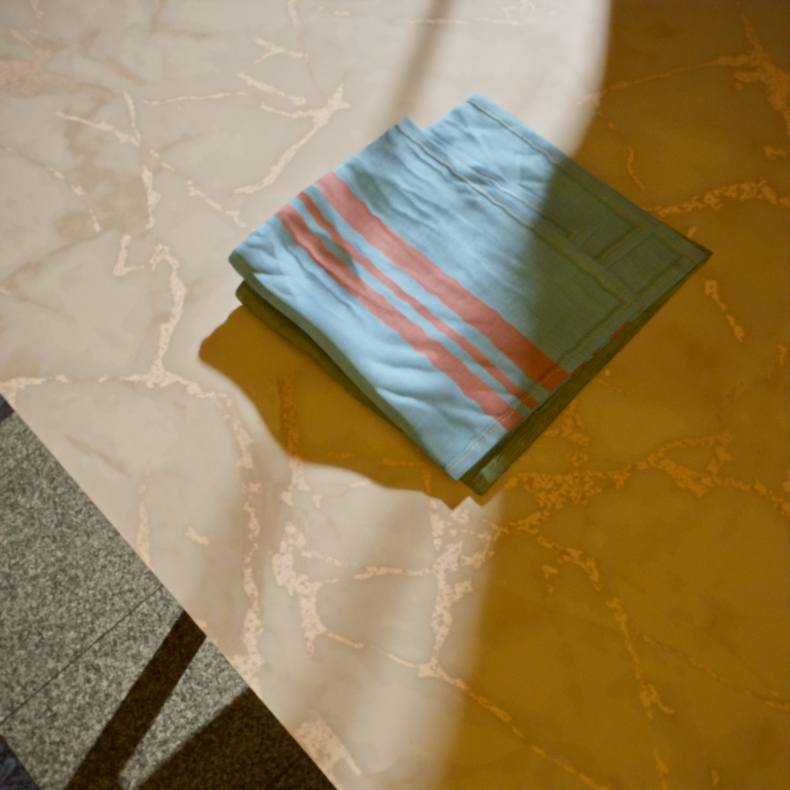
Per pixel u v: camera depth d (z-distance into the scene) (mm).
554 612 427
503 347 480
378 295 499
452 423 466
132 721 1258
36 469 1437
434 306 493
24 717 1275
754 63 554
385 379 474
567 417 468
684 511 441
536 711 409
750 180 519
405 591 437
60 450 487
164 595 1330
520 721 408
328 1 612
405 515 454
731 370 470
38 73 609
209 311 516
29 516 1404
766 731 396
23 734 1265
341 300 498
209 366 501
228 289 521
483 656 421
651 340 482
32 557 1375
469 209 517
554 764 399
